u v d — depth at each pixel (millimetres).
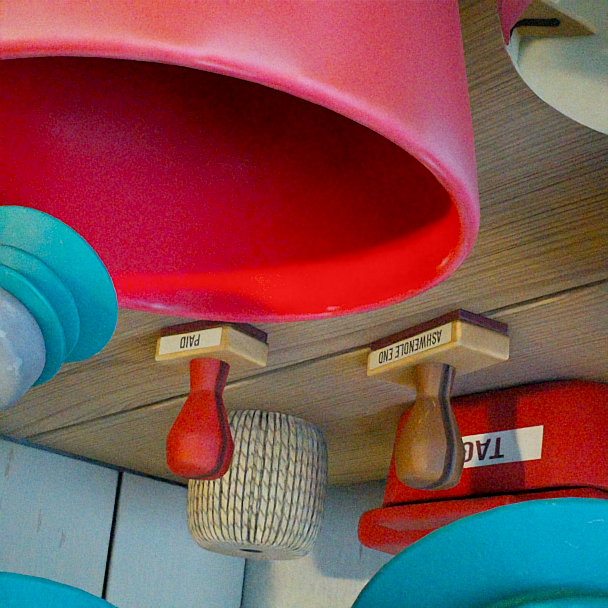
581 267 463
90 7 170
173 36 169
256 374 632
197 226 268
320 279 259
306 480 674
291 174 267
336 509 842
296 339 568
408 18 192
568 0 202
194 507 675
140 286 265
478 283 487
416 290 240
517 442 581
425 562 102
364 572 803
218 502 663
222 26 171
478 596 101
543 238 443
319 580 834
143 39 168
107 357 620
